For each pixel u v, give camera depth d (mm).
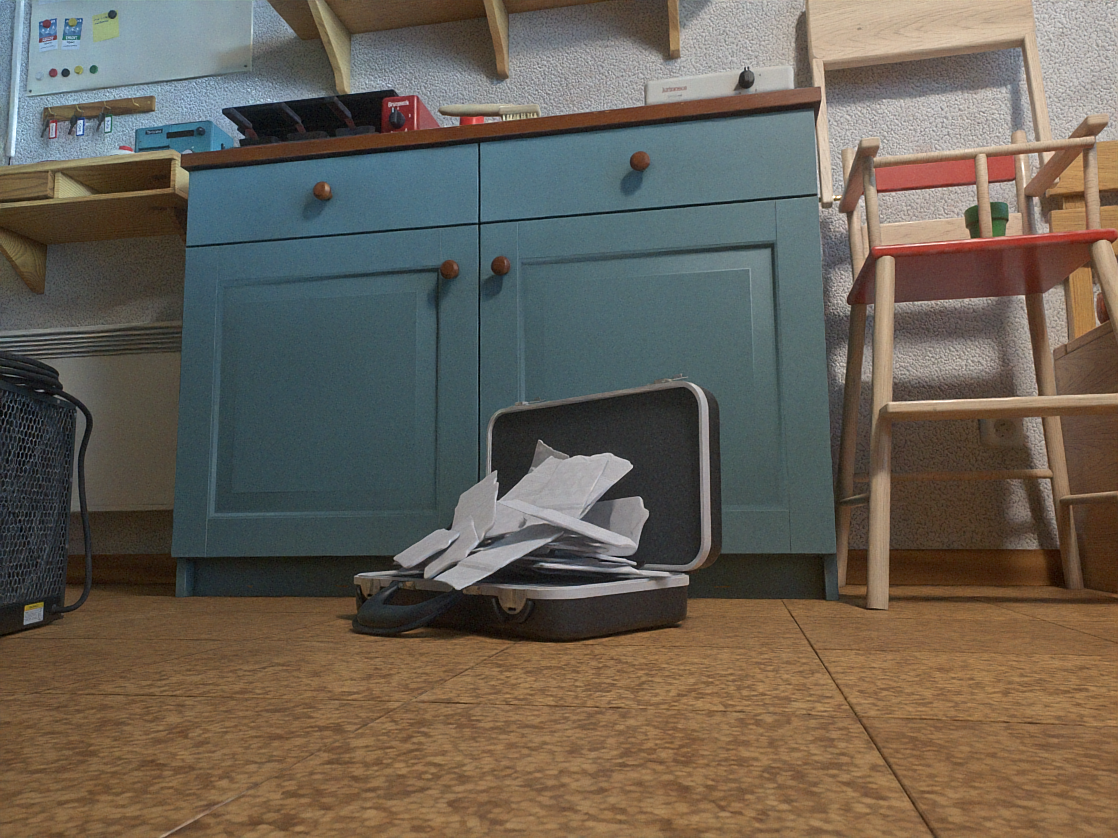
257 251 1622
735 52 1910
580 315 1481
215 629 1059
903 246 1350
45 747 490
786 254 1423
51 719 563
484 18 2045
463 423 1497
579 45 1987
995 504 1688
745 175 1454
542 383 1481
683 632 970
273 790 401
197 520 1575
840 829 342
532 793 390
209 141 2024
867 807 368
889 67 1838
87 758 464
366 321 1560
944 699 591
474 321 1518
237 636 986
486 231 1535
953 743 475
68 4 2280
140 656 842
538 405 1301
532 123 1531
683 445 1100
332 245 1592
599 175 1506
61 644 944
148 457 1969
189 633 1022
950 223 1624
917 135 1808
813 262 1413
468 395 1502
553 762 441
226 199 1649
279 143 1713
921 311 1761
